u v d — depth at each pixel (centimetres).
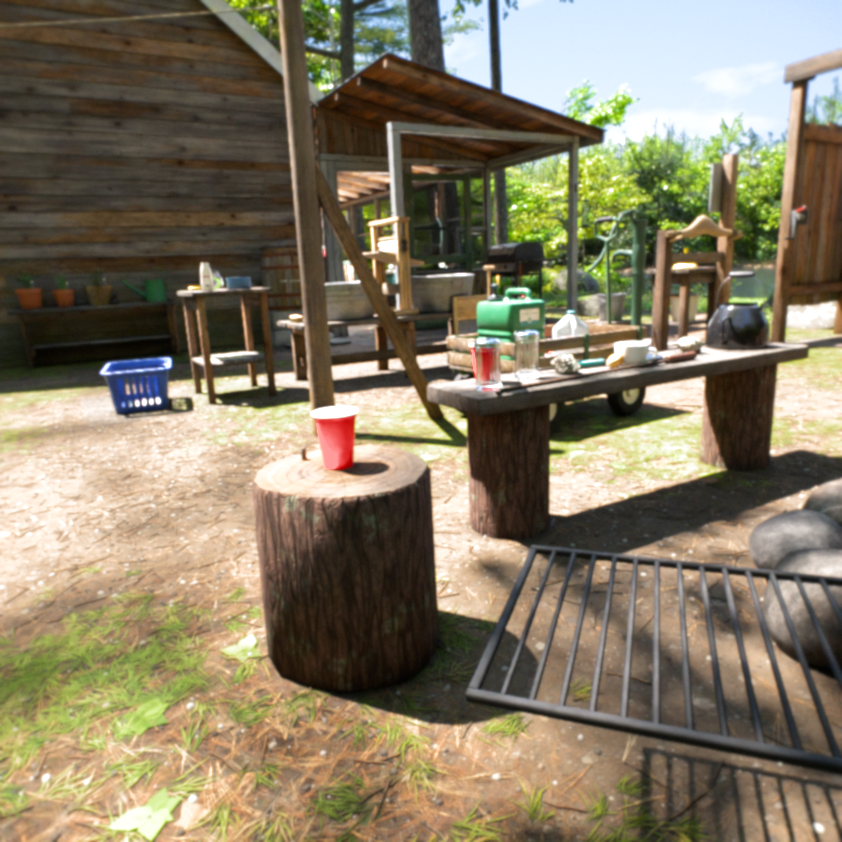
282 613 123.9
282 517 118.0
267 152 736.8
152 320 710.0
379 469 128.9
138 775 104.6
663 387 399.2
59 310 630.6
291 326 449.5
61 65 627.5
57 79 628.1
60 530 211.1
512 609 87.2
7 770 106.6
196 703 121.7
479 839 89.8
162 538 200.8
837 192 578.1
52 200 644.2
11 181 625.0
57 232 651.3
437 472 252.8
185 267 716.3
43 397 466.0
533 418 180.8
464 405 174.8
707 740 61.6
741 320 232.6
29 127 623.7
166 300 689.7
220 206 722.6
